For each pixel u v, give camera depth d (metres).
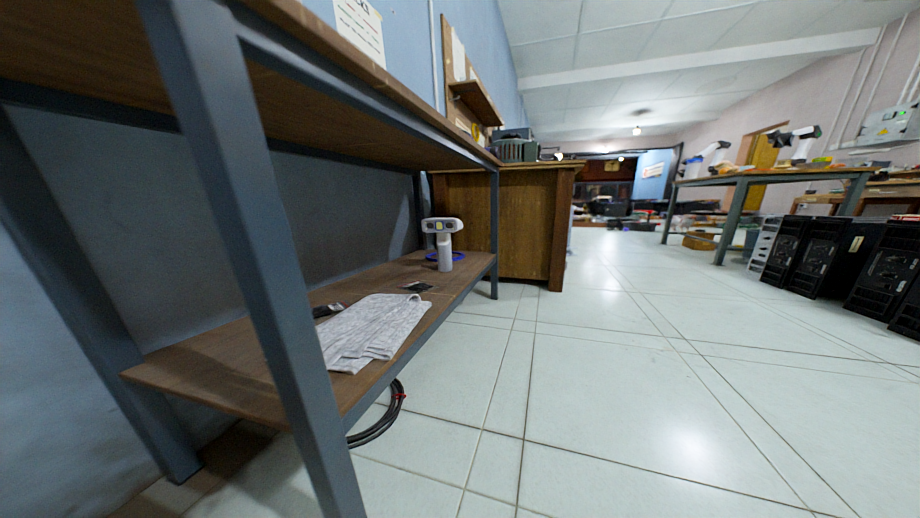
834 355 0.729
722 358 0.720
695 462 0.437
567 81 3.701
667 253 2.110
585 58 3.337
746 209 5.035
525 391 0.603
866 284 0.968
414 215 1.161
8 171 0.263
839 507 0.372
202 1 0.145
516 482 0.409
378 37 0.849
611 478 0.413
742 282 1.367
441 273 0.796
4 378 0.291
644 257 1.974
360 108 0.293
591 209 8.316
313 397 0.236
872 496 0.385
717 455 0.449
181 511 0.374
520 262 1.299
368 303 0.506
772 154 4.697
